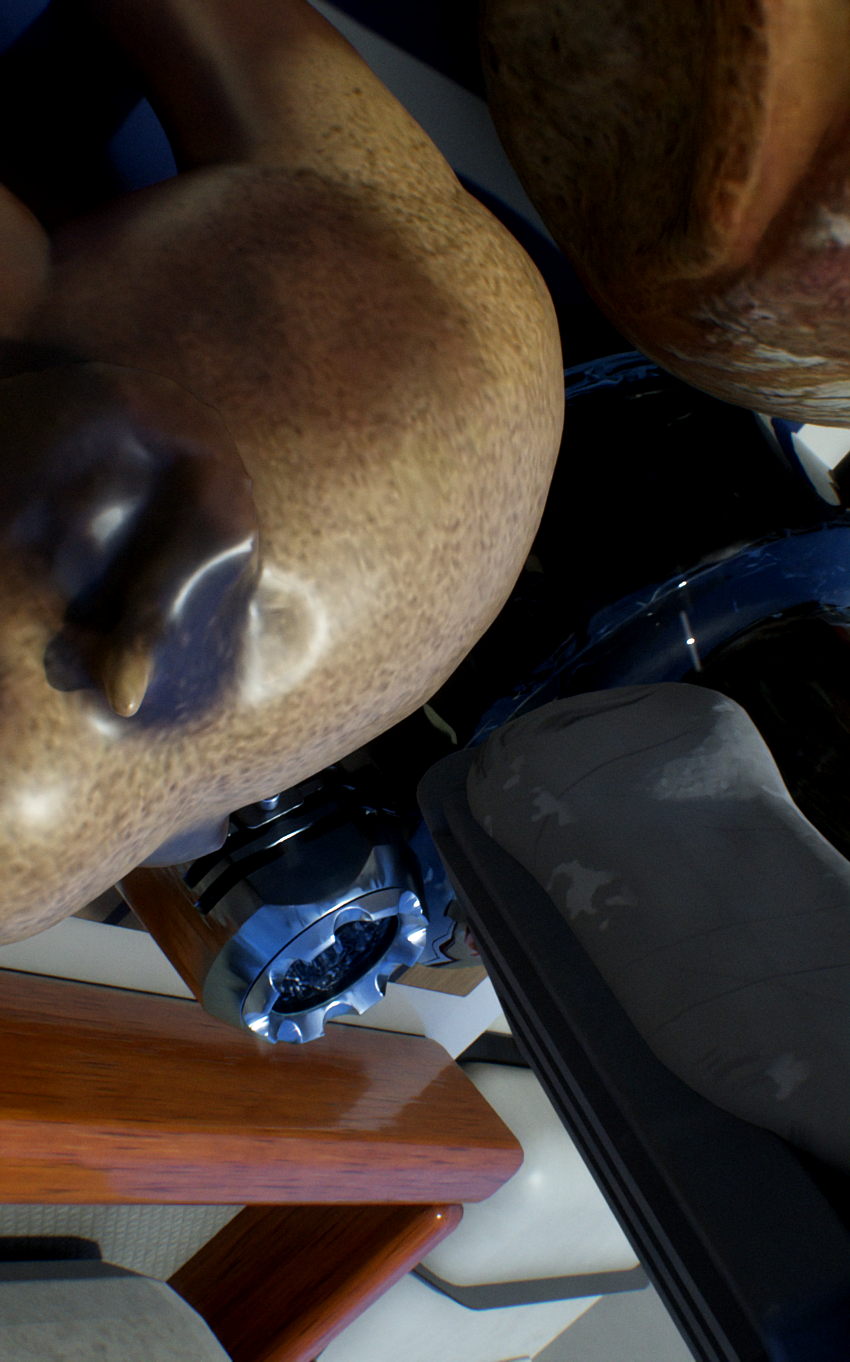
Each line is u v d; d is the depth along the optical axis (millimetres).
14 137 211
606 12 210
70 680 146
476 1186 453
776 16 181
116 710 141
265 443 156
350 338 162
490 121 252
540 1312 1821
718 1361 61
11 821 143
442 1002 474
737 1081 61
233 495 149
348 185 172
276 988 237
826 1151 58
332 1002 254
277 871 238
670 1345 2275
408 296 165
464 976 456
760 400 233
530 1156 1555
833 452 370
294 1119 379
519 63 220
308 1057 409
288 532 155
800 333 210
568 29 212
